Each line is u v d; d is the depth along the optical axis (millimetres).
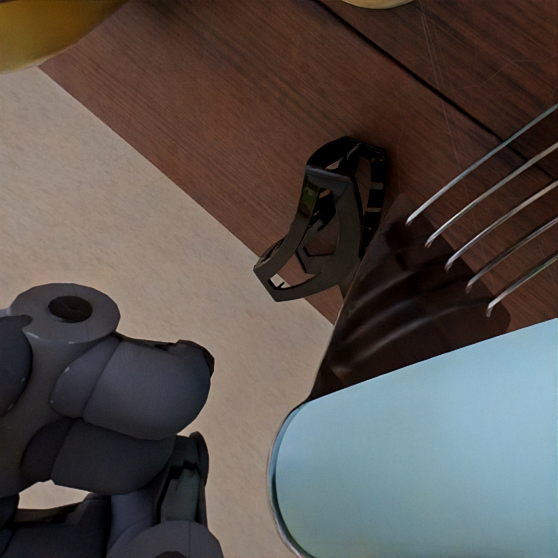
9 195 755
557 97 180
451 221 199
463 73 195
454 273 195
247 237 332
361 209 218
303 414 123
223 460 639
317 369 137
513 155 200
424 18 193
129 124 344
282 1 226
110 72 327
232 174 308
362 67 219
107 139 868
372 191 240
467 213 224
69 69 351
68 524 97
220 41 260
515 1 173
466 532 77
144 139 343
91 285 712
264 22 238
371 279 166
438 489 79
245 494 626
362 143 232
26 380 80
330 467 102
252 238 329
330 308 317
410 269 181
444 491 78
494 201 213
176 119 313
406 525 86
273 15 233
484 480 73
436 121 211
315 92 240
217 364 701
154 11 277
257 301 776
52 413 85
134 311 709
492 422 72
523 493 68
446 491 78
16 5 191
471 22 184
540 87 181
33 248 719
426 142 218
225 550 592
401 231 189
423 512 83
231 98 276
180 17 268
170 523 96
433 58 199
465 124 204
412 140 222
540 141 191
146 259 759
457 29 188
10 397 78
